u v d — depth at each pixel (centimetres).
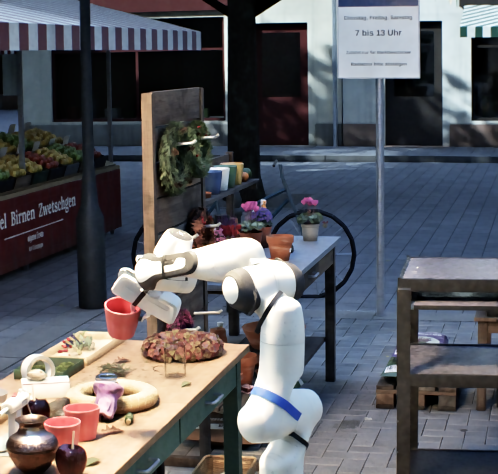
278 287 324.0
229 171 707.7
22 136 1190.6
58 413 394.8
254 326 766.9
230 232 637.5
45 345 887.1
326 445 649.0
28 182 1196.1
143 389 425.2
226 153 773.1
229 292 321.1
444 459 558.2
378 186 957.7
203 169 571.5
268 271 324.2
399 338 510.6
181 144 538.0
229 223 710.8
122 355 497.0
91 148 1003.1
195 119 591.0
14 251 1156.4
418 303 505.8
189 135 542.9
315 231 752.4
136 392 430.3
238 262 329.2
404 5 933.2
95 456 369.7
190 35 1376.8
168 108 542.8
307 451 639.4
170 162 528.3
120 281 371.8
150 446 387.1
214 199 672.5
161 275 347.1
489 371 516.2
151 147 519.8
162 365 480.0
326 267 743.9
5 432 394.0
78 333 523.2
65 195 1277.7
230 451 512.3
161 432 398.1
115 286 372.9
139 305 373.9
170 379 458.9
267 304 320.4
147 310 374.0
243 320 963.3
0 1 1112.4
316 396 331.3
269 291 322.0
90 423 383.3
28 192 1186.9
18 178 1167.5
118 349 507.3
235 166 720.7
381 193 958.1
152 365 480.2
